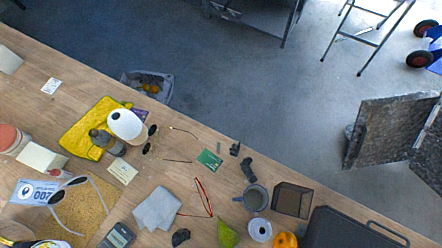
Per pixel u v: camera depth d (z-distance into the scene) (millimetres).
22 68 947
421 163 1614
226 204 738
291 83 2046
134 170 779
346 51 2197
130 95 899
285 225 715
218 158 798
